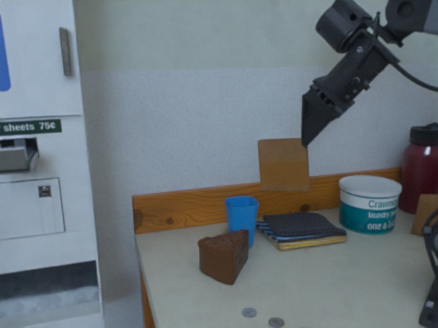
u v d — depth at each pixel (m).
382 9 0.991
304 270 0.778
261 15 0.908
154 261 0.817
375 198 0.897
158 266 0.798
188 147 0.938
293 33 0.941
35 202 0.673
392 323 0.625
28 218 0.676
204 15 0.872
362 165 1.093
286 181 0.791
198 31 0.877
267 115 0.975
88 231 0.714
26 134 0.644
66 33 0.603
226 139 0.960
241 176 0.996
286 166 0.784
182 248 0.870
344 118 1.039
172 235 0.931
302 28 0.944
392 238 0.906
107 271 0.958
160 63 0.871
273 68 0.949
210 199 0.968
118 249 0.952
